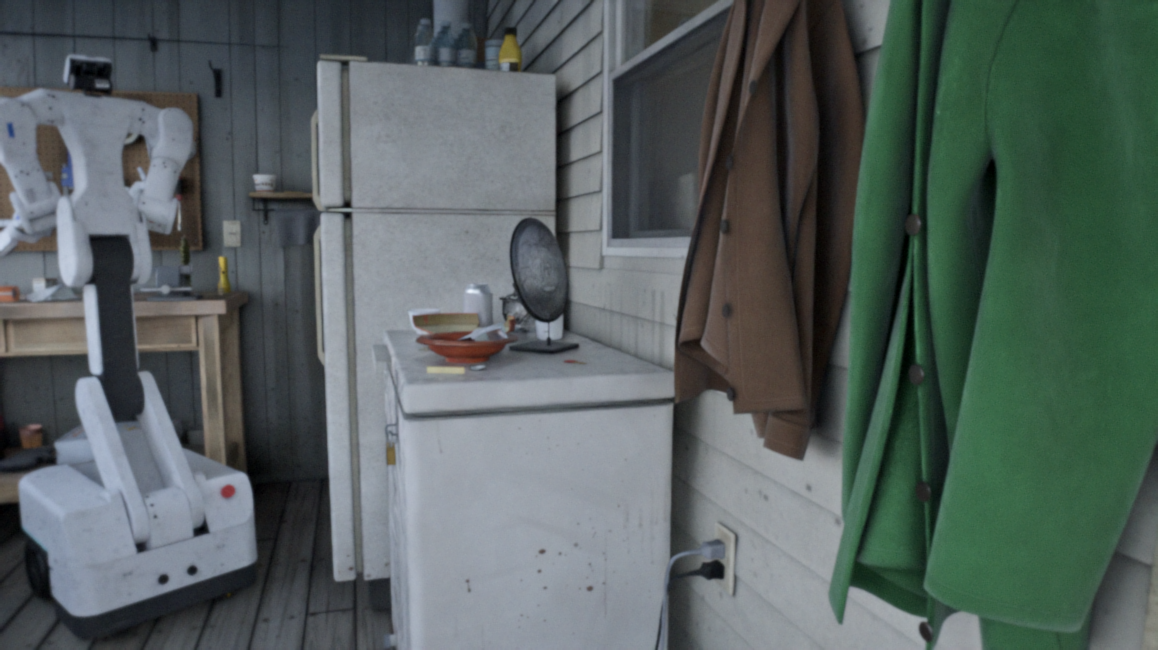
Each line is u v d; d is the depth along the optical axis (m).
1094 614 0.632
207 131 3.076
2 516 2.814
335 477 2.032
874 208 0.618
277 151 3.167
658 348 1.573
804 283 0.926
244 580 2.182
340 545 2.056
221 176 3.111
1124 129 0.525
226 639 1.965
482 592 1.248
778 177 0.953
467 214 2.065
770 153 0.908
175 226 3.057
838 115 0.915
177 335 2.633
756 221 0.904
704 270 0.982
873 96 0.615
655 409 1.308
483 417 1.217
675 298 1.486
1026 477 0.543
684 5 2.151
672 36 1.476
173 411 3.151
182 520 2.037
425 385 1.186
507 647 1.273
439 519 1.213
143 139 2.985
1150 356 0.533
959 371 0.607
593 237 1.987
